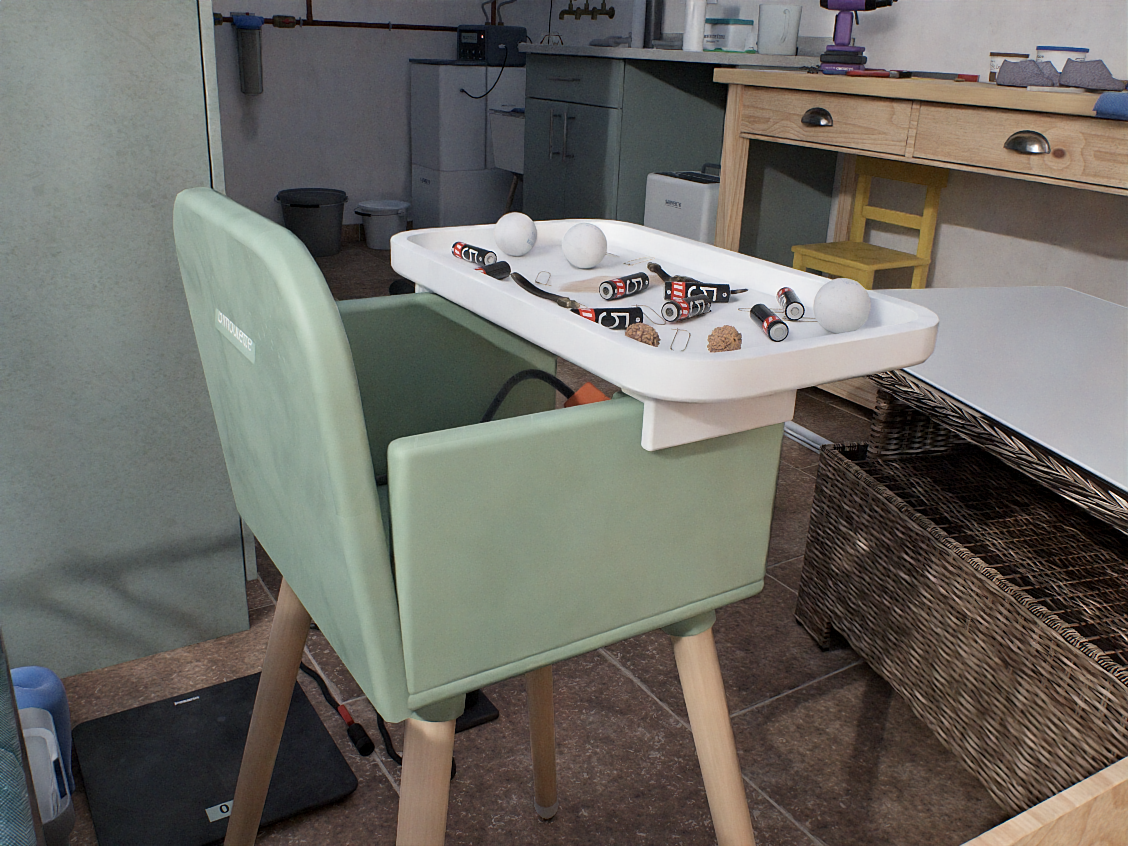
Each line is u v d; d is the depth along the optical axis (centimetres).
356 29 428.0
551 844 117.6
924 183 262.1
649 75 319.4
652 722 140.0
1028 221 253.6
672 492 62.5
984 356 127.4
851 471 146.3
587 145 334.9
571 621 61.4
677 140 334.0
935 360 124.7
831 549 153.2
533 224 85.8
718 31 320.1
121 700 139.1
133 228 128.6
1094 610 110.9
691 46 286.9
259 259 49.7
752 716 142.1
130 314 131.9
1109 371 123.6
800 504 210.1
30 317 125.3
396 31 437.8
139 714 132.8
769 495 67.8
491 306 68.1
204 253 61.2
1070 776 106.1
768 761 133.1
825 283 73.2
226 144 414.4
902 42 276.9
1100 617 109.5
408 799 61.6
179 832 113.4
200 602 151.1
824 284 66.7
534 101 358.7
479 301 69.5
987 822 123.6
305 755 126.9
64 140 120.9
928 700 130.7
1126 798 46.6
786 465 229.7
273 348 52.5
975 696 121.3
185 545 146.8
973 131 202.0
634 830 120.3
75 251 125.7
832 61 267.3
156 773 122.3
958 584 123.3
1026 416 106.2
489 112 429.6
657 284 79.0
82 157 122.6
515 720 139.1
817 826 122.0
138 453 138.6
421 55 447.6
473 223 443.1
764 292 77.9
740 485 65.8
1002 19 250.2
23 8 114.0
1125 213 232.0
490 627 57.9
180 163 129.2
